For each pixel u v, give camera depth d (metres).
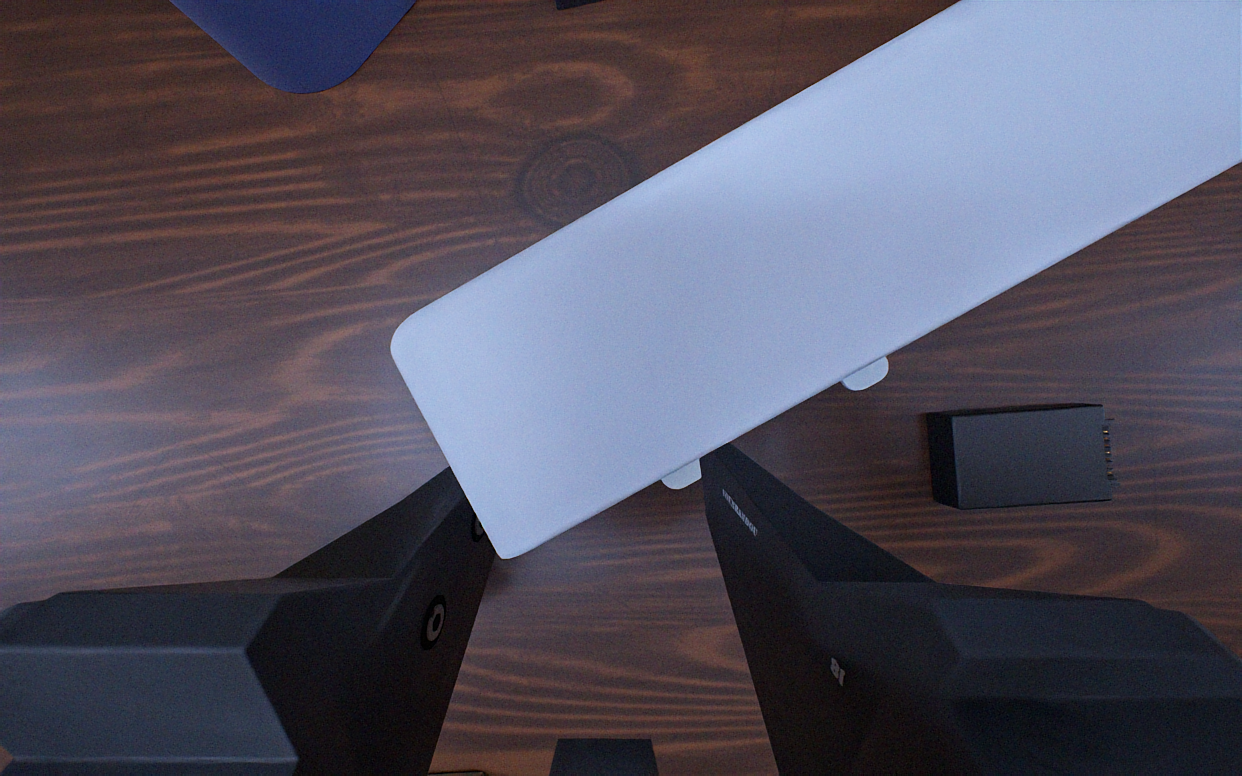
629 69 0.290
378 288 0.295
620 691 0.284
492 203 0.292
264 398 0.297
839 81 0.067
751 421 0.066
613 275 0.067
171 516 0.299
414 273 0.294
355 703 0.064
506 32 0.294
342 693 0.061
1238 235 0.272
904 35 0.067
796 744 0.081
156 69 0.304
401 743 0.077
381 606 0.068
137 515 0.300
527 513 0.067
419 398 0.071
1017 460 0.253
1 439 0.305
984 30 0.066
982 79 0.065
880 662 0.058
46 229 0.306
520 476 0.068
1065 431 0.252
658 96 0.289
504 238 0.292
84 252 0.304
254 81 0.301
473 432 0.068
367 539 0.079
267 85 0.300
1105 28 0.065
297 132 0.299
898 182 0.066
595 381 0.067
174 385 0.300
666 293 0.067
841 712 0.067
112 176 0.304
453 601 0.092
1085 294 0.275
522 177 0.292
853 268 0.066
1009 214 0.065
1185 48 0.064
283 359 0.297
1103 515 0.273
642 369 0.067
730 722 0.281
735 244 0.067
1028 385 0.276
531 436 0.068
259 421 0.297
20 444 0.304
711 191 0.067
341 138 0.297
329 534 0.294
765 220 0.067
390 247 0.295
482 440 0.068
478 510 0.071
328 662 0.058
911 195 0.066
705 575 0.283
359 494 0.293
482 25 0.294
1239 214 0.272
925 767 0.051
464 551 0.095
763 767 0.279
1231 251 0.272
